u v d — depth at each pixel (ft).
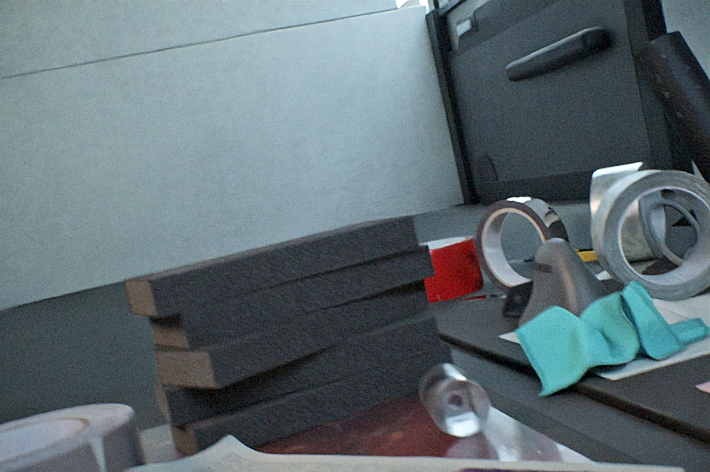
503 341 2.332
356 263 1.935
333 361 1.915
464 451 1.505
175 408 1.801
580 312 2.157
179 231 9.245
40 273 8.935
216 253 9.335
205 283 1.773
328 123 9.596
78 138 9.007
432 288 3.236
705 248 2.408
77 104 9.002
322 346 1.880
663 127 5.920
